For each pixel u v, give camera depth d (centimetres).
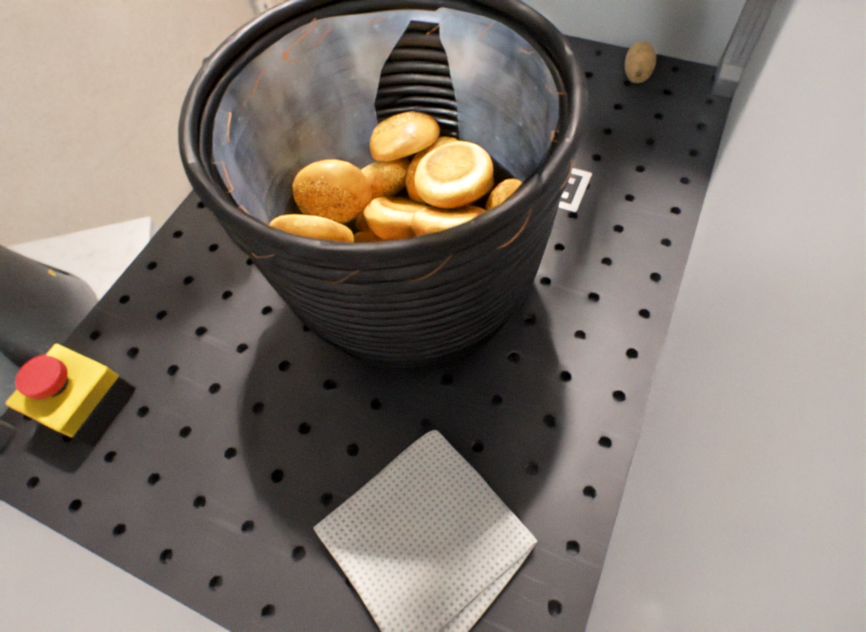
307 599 46.6
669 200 65.2
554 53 41.1
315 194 50.7
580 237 63.3
